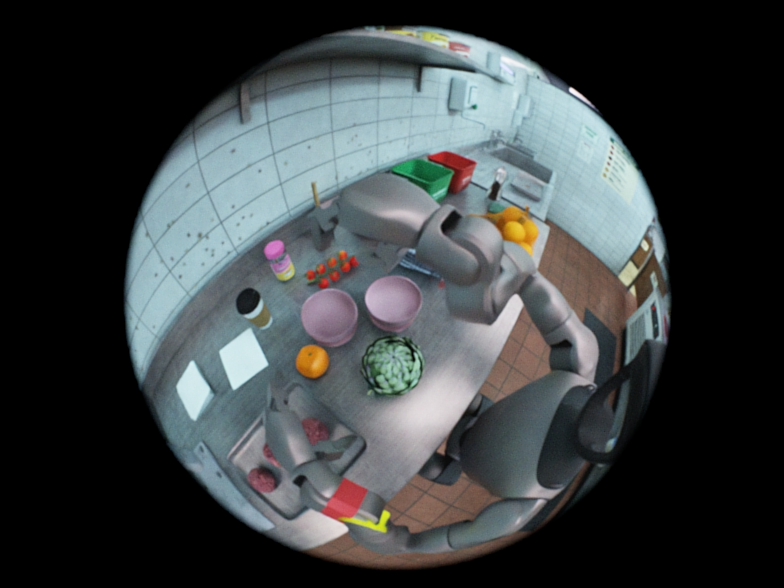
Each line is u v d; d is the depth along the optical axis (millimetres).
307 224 655
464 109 757
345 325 486
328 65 294
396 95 555
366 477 315
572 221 2226
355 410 393
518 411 255
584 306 1683
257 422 331
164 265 292
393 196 177
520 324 1546
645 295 1310
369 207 169
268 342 458
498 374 1324
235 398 369
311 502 145
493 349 479
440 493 883
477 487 890
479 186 950
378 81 455
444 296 556
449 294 198
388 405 403
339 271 585
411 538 163
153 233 217
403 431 375
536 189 1039
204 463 224
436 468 471
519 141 2014
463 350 476
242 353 433
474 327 510
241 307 388
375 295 521
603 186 1507
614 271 2036
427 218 173
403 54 304
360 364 449
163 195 196
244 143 326
